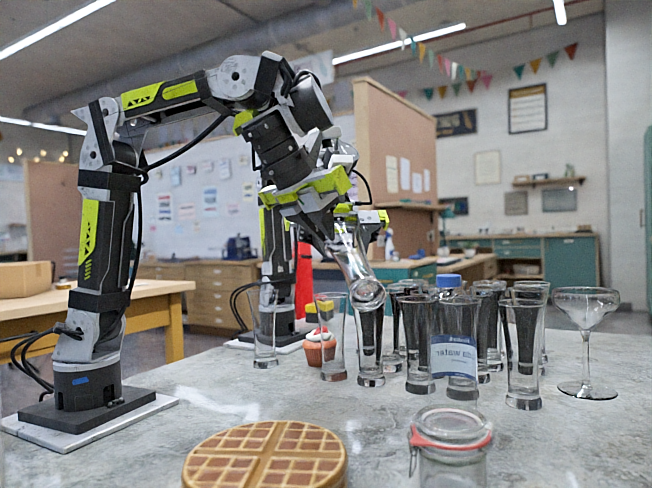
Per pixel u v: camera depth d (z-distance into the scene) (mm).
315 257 4590
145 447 592
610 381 767
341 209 781
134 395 721
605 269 5767
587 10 5630
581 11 5650
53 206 6422
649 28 4858
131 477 518
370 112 3438
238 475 445
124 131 701
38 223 6246
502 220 6404
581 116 5832
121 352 4117
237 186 5112
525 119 6177
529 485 472
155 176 5818
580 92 5826
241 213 5098
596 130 5751
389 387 780
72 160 10642
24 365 713
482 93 6471
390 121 3763
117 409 672
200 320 4686
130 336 4780
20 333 1304
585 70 5785
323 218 632
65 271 6343
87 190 659
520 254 5793
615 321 4586
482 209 6544
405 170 4029
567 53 5842
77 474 530
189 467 460
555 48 5954
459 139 6674
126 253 705
